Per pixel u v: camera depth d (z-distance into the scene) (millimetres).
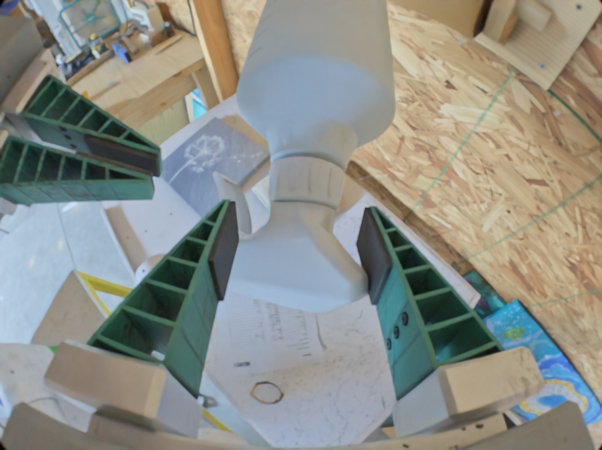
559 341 416
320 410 443
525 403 510
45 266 1358
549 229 326
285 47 79
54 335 506
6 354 275
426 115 409
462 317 53
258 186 626
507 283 495
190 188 636
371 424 427
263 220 615
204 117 766
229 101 793
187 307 52
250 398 454
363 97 87
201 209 611
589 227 250
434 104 379
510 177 344
